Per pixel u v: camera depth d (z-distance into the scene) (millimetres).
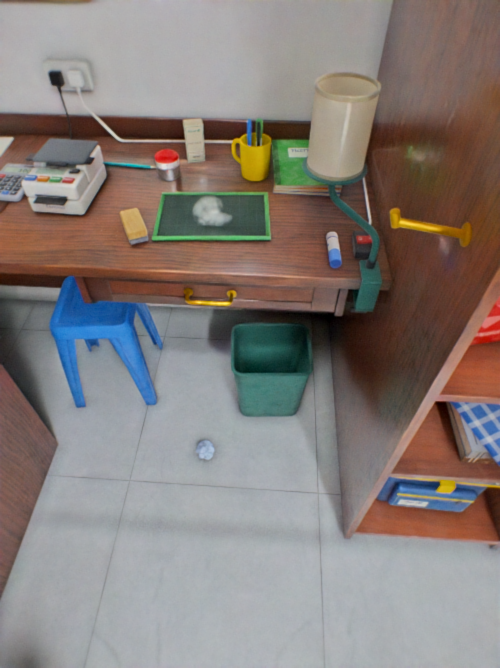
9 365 1706
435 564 1253
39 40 1159
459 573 1238
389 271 939
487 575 1235
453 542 1290
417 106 817
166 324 1842
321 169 831
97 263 956
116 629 1154
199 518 1335
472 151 579
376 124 1145
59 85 1189
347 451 1308
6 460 1190
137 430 1526
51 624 1161
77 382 1481
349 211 897
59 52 1177
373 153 1163
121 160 1240
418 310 755
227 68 1180
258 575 1235
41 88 1251
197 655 1118
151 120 1282
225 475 1422
